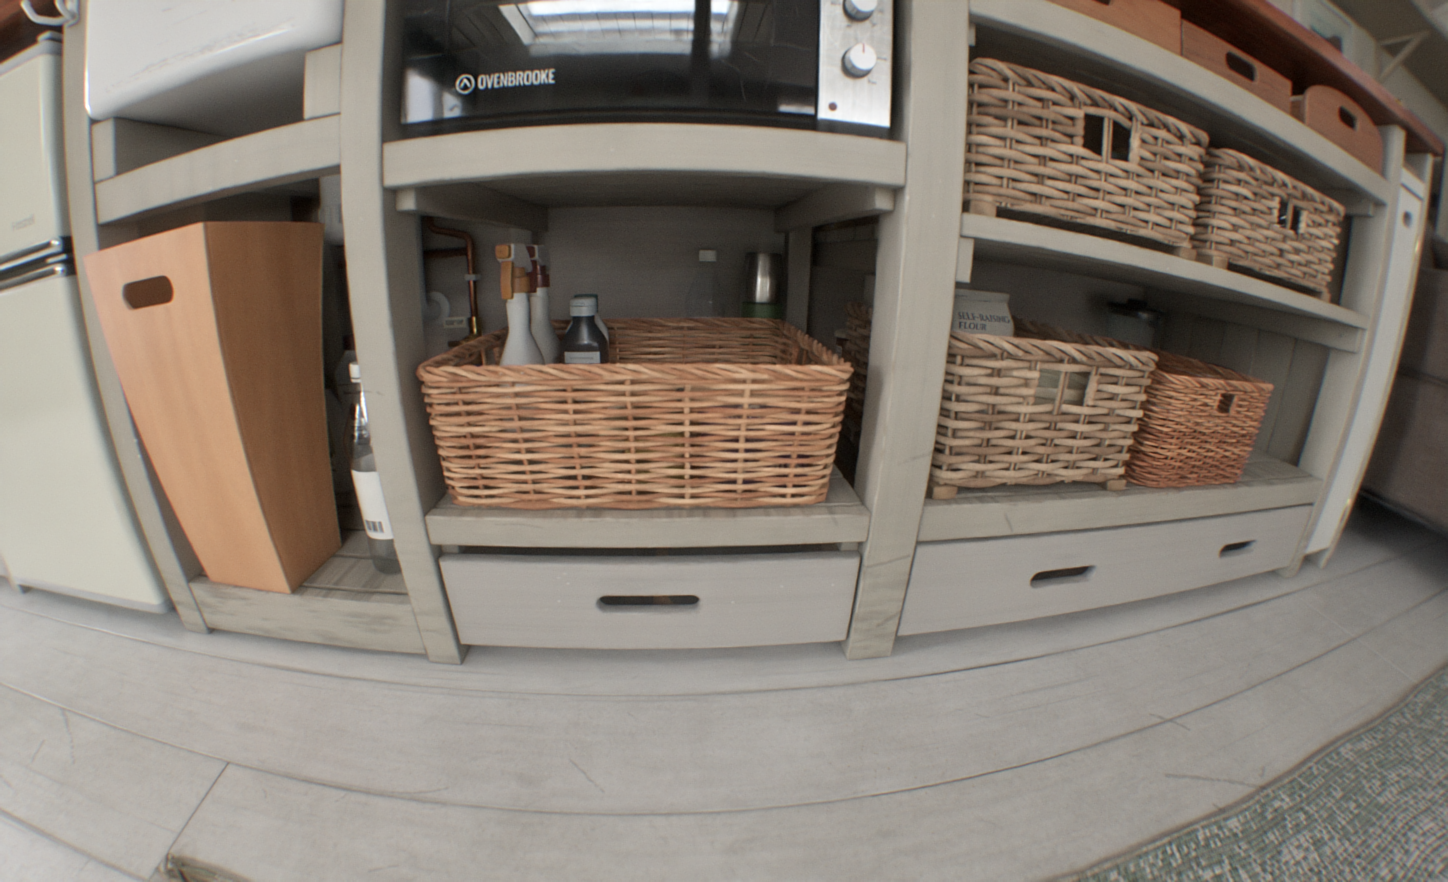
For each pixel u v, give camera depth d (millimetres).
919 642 654
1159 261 476
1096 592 640
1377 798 280
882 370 521
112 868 229
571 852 377
